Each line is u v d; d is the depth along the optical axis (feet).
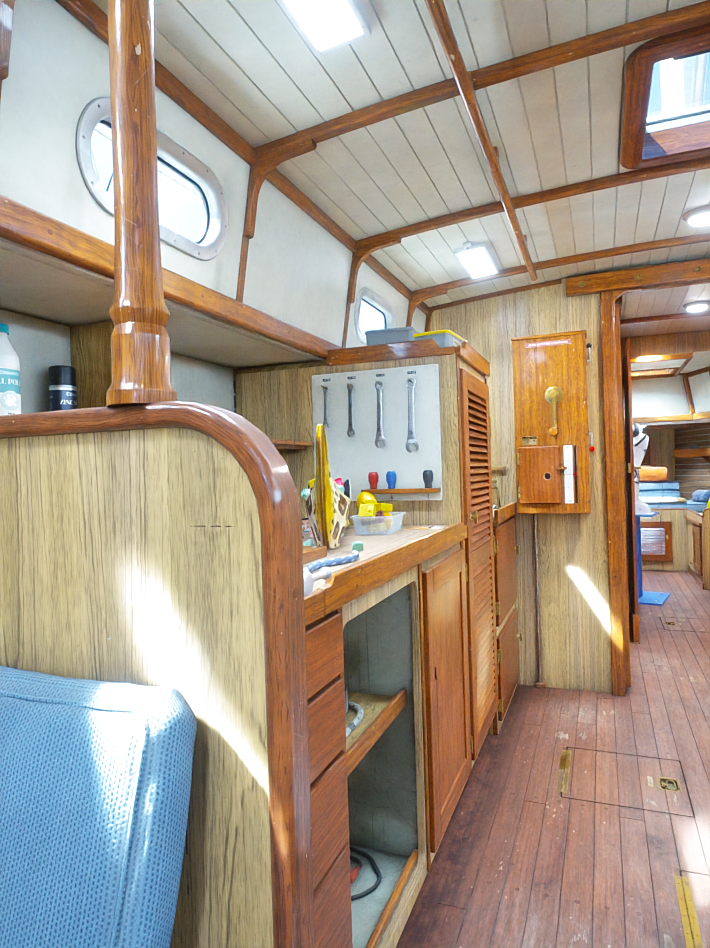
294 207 5.960
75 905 1.420
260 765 1.653
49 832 1.493
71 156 3.567
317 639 3.008
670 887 5.095
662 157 5.851
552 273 9.341
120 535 1.813
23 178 3.307
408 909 4.389
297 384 7.010
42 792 1.532
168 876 1.483
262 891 1.655
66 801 1.504
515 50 4.319
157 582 1.767
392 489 6.403
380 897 4.458
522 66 4.381
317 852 2.942
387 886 4.573
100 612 1.843
